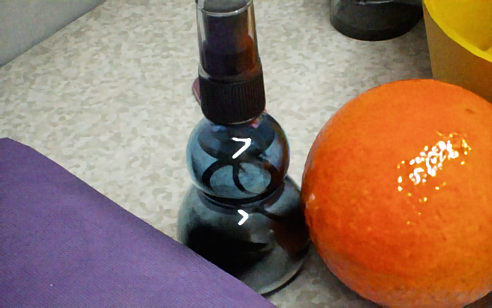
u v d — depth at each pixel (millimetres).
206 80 356
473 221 349
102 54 530
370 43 523
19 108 501
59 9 550
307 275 411
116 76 516
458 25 479
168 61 522
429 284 357
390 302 369
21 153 400
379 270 358
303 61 515
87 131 486
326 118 482
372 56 515
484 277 361
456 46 396
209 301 336
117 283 344
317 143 378
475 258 354
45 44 540
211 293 339
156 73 516
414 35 525
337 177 361
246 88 356
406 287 359
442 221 347
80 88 510
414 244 350
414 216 348
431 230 348
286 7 551
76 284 345
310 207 373
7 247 360
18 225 367
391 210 349
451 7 470
